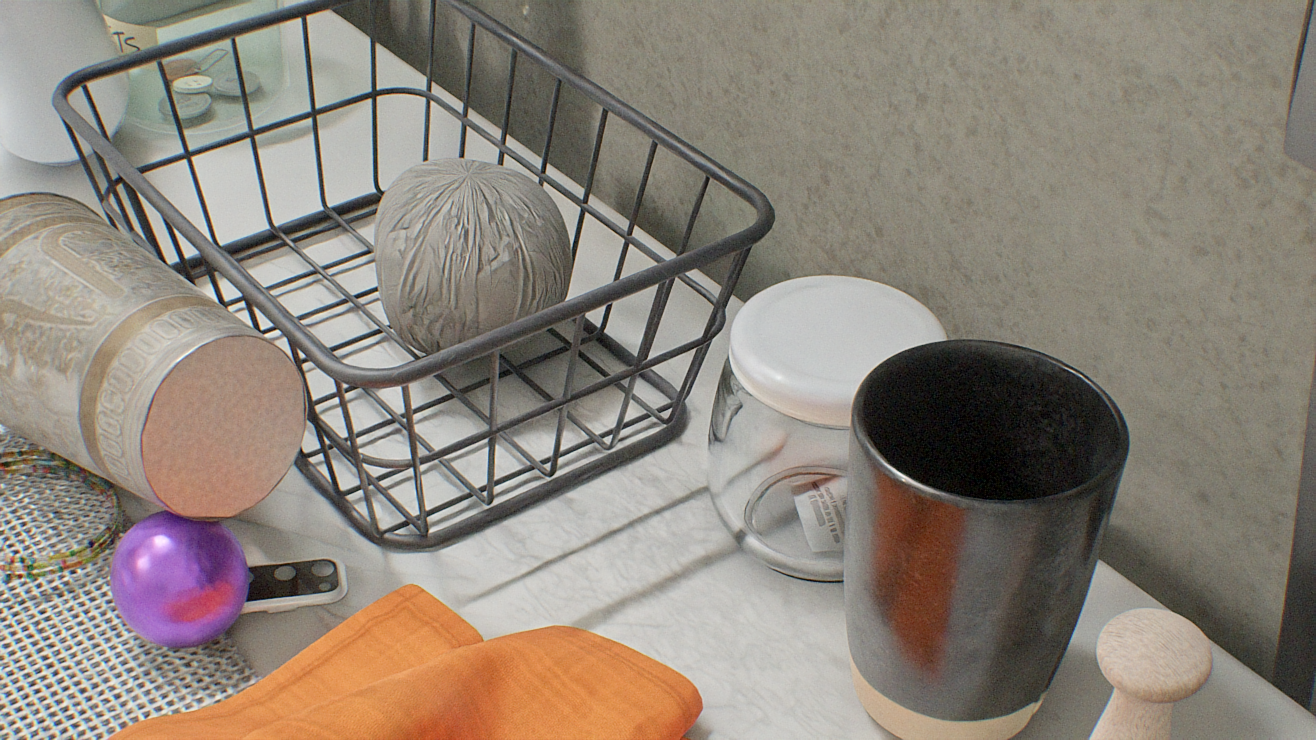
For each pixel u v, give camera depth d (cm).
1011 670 53.2
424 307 66.1
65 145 79.1
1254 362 79.4
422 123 85.8
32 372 58.5
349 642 57.7
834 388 57.2
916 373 54.8
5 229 62.3
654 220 112.8
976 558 50.3
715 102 103.8
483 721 54.1
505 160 83.4
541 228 66.7
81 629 59.0
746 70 100.6
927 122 90.7
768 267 105.3
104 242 61.5
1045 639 52.9
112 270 59.5
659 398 69.9
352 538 63.2
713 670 58.9
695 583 62.0
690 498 65.5
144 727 52.9
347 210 79.2
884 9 90.2
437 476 66.0
